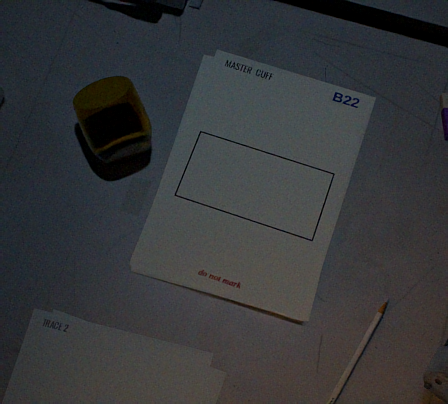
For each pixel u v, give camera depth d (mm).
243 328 855
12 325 857
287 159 912
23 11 1007
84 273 878
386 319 858
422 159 928
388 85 965
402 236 893
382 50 983
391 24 1045
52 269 880
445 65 975
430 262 881
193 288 858
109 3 1011
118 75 972
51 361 840
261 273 862
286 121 931
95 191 915
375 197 910
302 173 906
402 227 897
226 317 859
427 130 942
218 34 993
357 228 897
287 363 841
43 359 840
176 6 991
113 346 845
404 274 876
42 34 994
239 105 939
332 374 836
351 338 850
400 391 829
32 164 928
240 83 950
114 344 846
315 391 830
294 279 859
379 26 1057
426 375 778
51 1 1012
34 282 875
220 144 920
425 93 960
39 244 891
